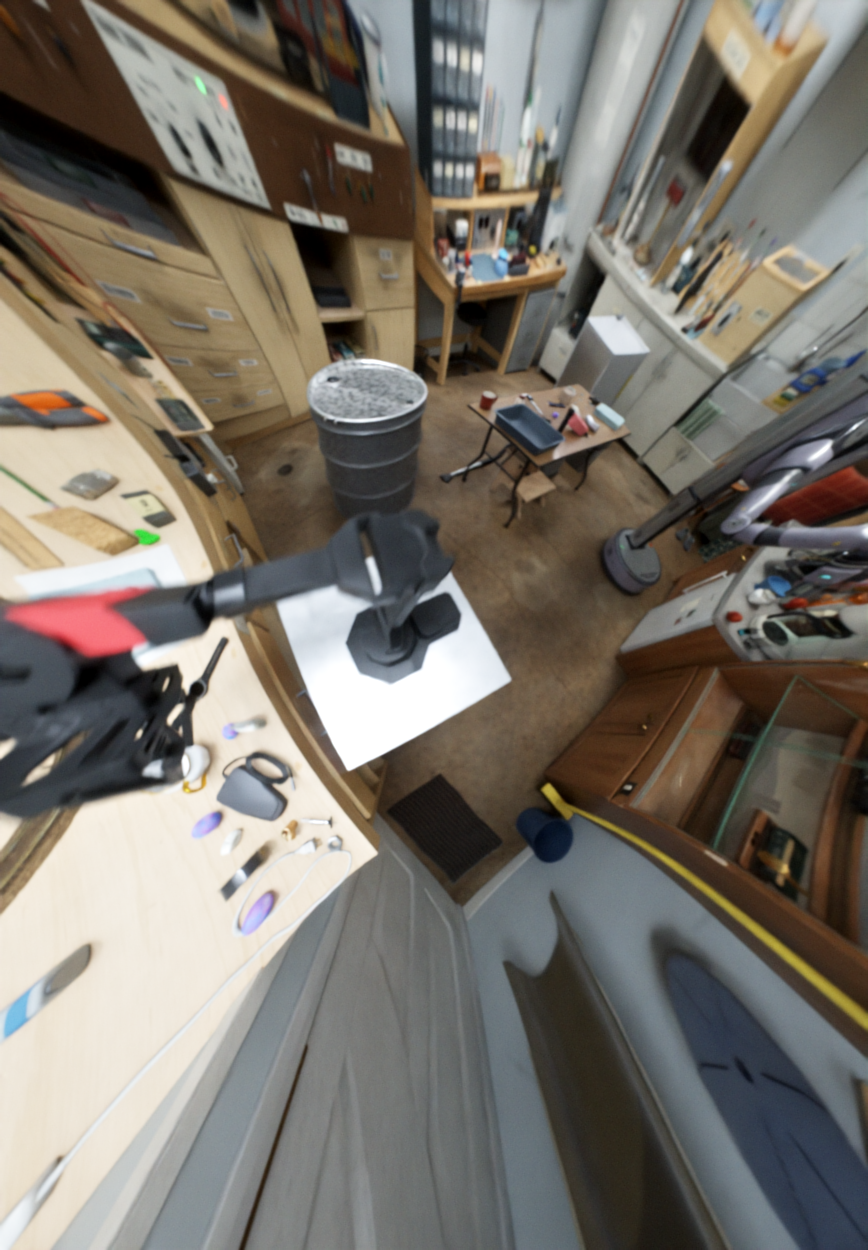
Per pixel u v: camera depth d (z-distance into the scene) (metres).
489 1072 0.870
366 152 1.401
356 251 1.518
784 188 2.032
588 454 2.229
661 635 1.534
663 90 2.245
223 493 1.154
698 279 1.993
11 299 0.781
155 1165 0.342
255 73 1.262
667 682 1.390
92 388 0.722
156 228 1.287
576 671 1.867
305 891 0.465
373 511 1.789
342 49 1.358
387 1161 0.539
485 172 1.898
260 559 1.364
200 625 0.202
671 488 2.646
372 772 1.039
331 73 1.342
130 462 0.659
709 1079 0.626
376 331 1.806
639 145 2.335
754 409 1.974
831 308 2.023
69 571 0.555
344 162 1.377
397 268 1.649
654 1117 0.627
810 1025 0.678
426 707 0.689
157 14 1.171
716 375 2.005
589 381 2.111
